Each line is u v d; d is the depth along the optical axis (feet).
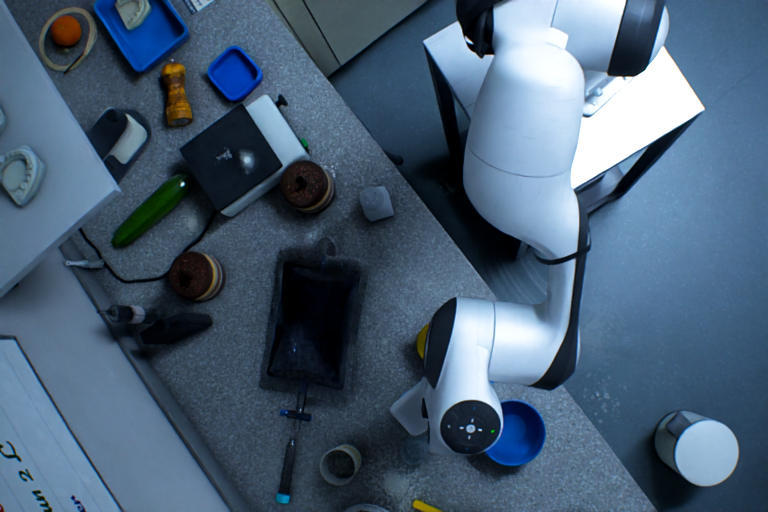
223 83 4.862
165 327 4.297
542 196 2.483
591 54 2.430
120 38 4.937
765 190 7.197
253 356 4.673
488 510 4.399
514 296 7.422
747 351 7.071
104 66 5.010
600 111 4.520
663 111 4.470
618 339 7.250
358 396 4.566
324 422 4.577
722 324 7.130
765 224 7.166
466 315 2.950
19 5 5.163
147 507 3.607
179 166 4.861
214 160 4.538
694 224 7.261
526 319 2.964
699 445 6.183
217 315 4.728
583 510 4.328
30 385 3.330
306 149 4.621
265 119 4.601
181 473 4.183
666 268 7.256
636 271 7.292
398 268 4.612
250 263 4.734
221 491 4.416
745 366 7.059
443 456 4.466
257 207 4.764
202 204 4.814
